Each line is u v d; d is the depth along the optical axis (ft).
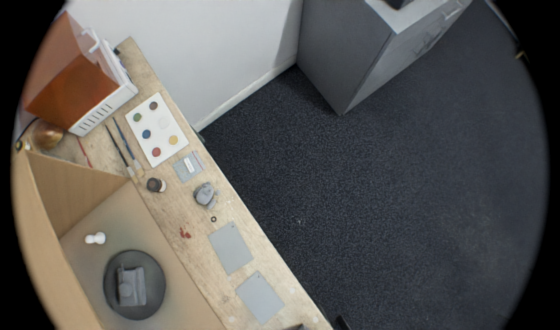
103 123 1.954
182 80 3.255
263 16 3.224
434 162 4.624
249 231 1.822
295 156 4.614
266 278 1.768
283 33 3.871
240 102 4.783
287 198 4.481
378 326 4.116
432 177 4.574
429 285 4.237
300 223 4.409
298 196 4.489
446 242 4.369
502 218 4.448
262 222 4.405
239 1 2.730
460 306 4.164
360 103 4.806
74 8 1.554
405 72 4.941
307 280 4.247
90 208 1.766
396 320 4.132
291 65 4.914
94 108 1.774
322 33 3.509
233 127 4.697
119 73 1.819
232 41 3.261
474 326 4.089
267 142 4.654
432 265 4.298
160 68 2.807
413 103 4.825
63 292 0.813
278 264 1.785
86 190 1.546
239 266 1.767
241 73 4.073
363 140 4.680
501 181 4.576
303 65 4.706
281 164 4.586
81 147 1.904
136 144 1.925
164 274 1.715
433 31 3.522
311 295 4.204
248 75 4.269
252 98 4.799
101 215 1.810
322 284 4.237
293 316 1.724
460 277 4.258
